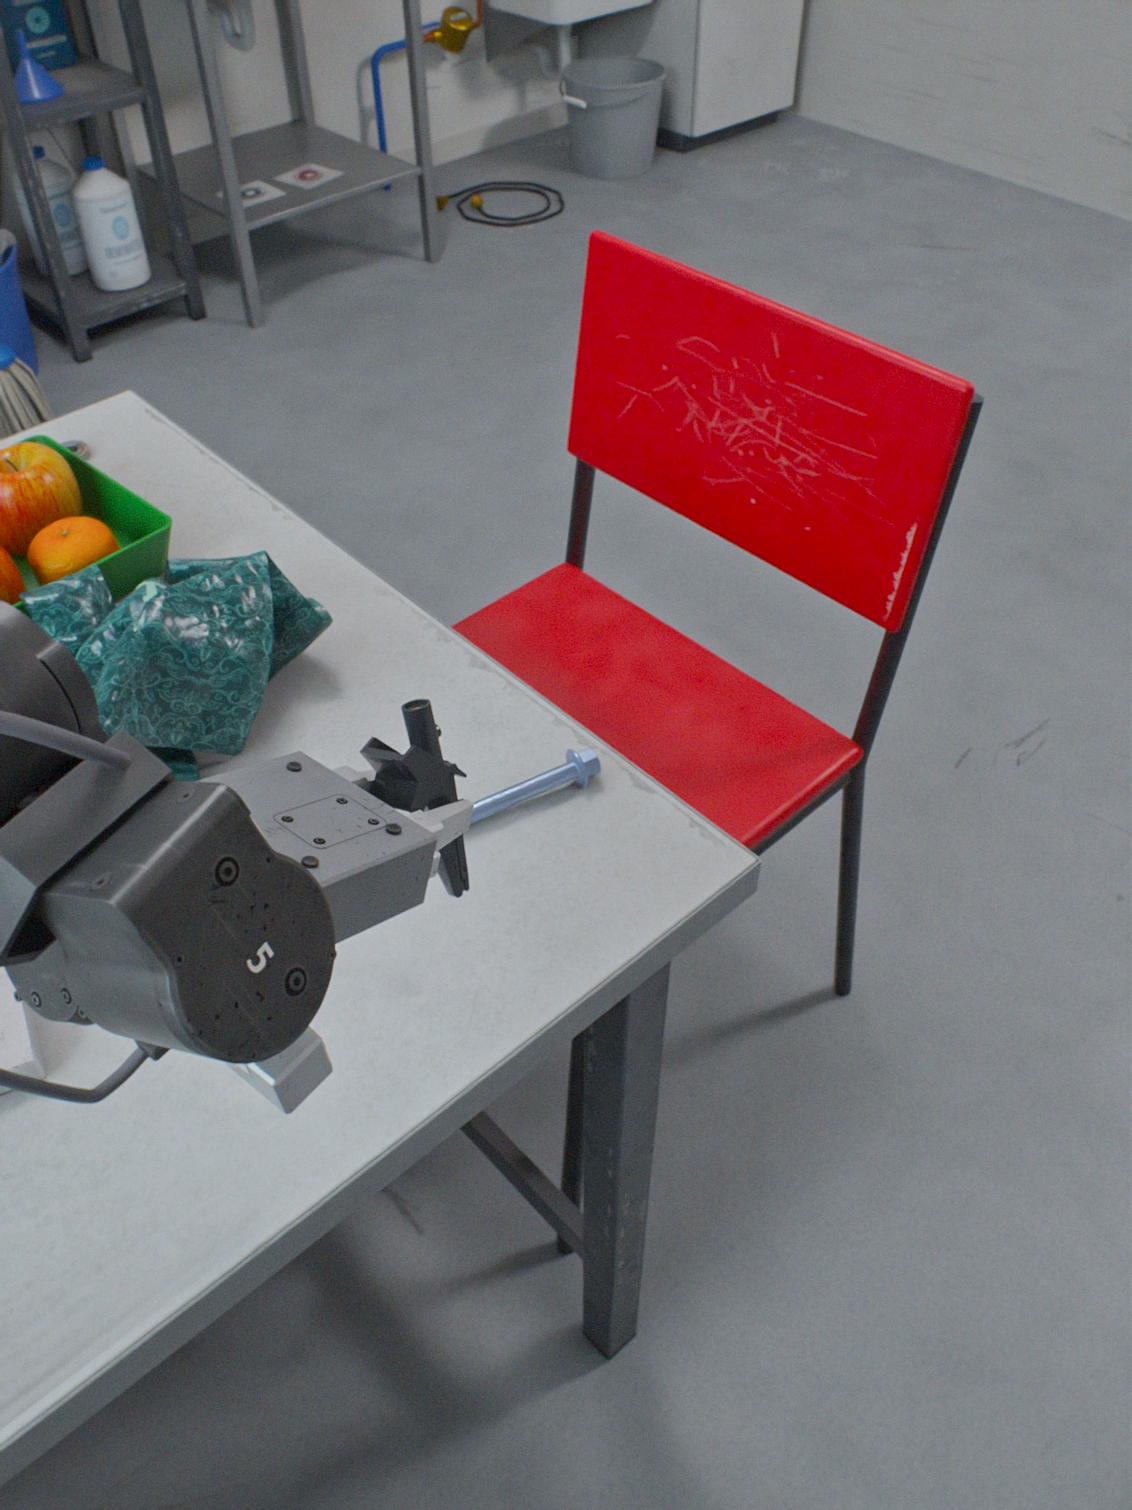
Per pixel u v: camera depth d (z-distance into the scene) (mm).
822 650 1961
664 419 1158
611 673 1234
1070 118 3186
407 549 2173
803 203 3291
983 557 2133
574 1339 1214
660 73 3361
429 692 786
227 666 711
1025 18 3142
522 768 737
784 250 3069
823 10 3569
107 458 996
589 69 3431
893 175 3437
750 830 1084
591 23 3490
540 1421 1160
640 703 1202
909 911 1588
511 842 695
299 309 2870
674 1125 1380
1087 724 1831
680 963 1537
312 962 352
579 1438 1149
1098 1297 1231
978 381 2579
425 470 2357
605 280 1144
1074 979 1508
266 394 2581
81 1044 605
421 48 2701
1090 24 3027
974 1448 1134
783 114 3823
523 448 2408
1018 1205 1304
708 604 2049
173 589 702
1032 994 1494
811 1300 1237
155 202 3040
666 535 2191
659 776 1132
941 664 1933
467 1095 587
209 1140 567
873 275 2959
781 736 1166
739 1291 1246
